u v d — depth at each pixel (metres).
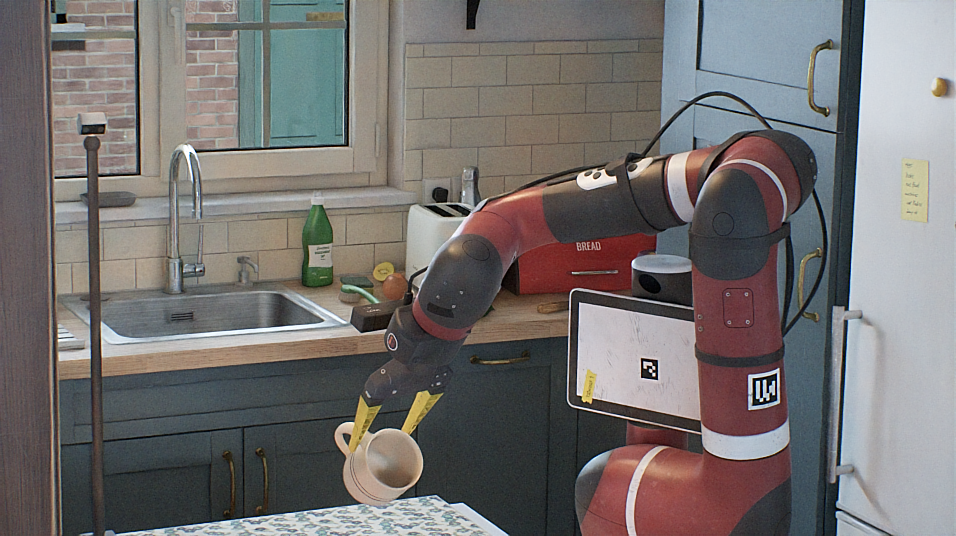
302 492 4.288
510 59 4.936
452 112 4.896
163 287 4.664
